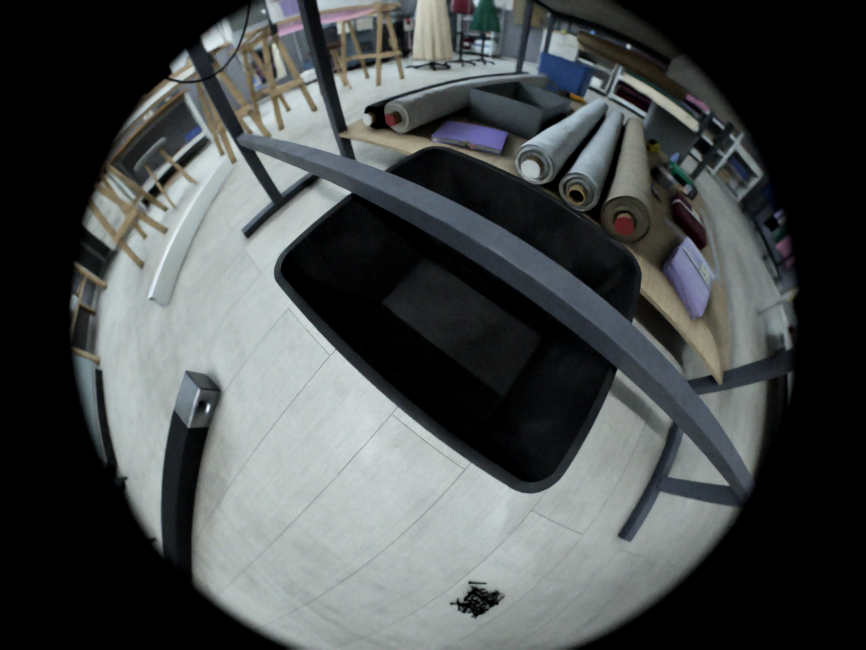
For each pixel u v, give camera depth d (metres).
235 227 0.654
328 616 0.193
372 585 0.264
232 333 0.492
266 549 0.272
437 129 0.565
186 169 1.160
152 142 0.747
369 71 1.749
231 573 0.195
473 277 0.539
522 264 0.170
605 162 0.390
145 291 0.573
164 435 0.348
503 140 0.511
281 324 0.502
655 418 0.392
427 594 0.258
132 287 0.596
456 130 0.530
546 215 0.311
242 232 0.638
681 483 0.229
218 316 0.512
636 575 0.189
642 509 0.279
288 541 0.296
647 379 0.140
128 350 0.448
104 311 0.545
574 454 0.166
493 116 0.551
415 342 0.482
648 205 0.300
